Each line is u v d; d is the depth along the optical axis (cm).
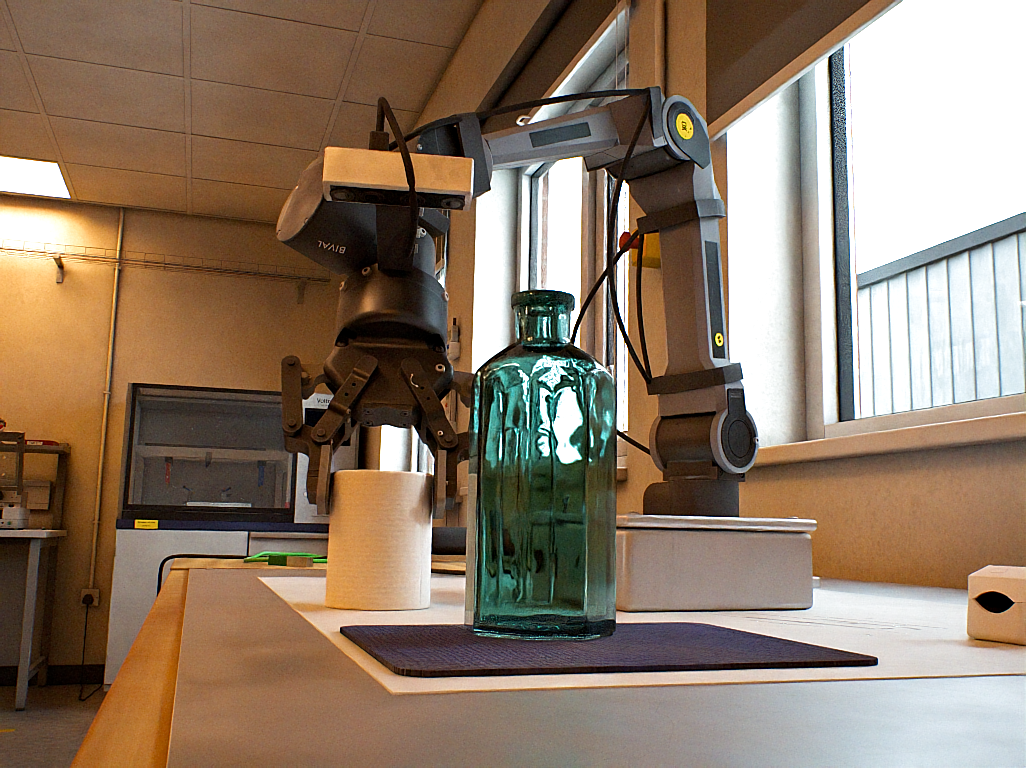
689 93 179.6
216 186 517.0
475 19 339.2
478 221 320.9
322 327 581.8
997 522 104.2
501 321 318.8
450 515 327.6
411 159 59.7
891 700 29.4
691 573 60.2
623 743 22.6
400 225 62.7
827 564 131.6
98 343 542.3
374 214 66.6
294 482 480.1
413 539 57.6
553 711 26.4
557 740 22.8
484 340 316.1
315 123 433.7
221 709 25.7
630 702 28.1
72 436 531.9
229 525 468.1
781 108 169.4
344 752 21.1
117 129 444.6
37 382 530.1
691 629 46.7
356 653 37.0
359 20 344.6
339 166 58.9
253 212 558.8
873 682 32.9
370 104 413.0
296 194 67.4
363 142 454.0
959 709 28.0
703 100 174.2
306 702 27.0
